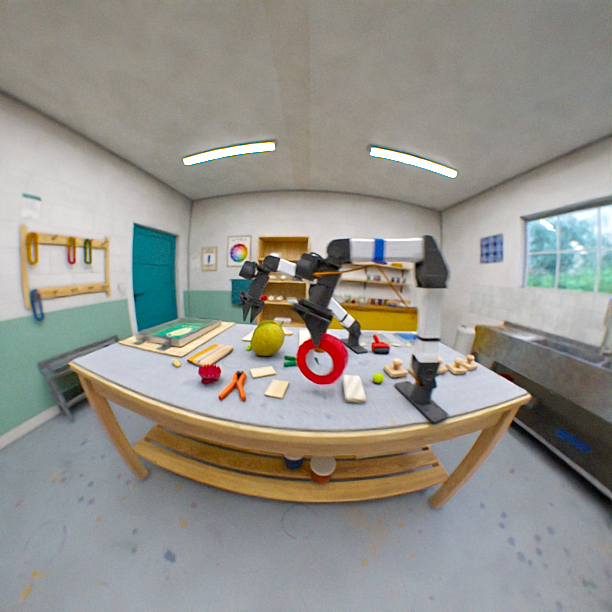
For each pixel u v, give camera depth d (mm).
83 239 927
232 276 2899
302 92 770
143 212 1647
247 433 347
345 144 1376
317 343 434
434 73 395
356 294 2858
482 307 1722
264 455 972
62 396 629
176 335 833
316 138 1326
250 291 660
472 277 1904
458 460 739
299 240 2614
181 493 577
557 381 472
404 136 1075
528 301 1029
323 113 982
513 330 1126
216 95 716
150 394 373
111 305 1391
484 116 515
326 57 468
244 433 348
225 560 309
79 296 982
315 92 765
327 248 408
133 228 1605
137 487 502
